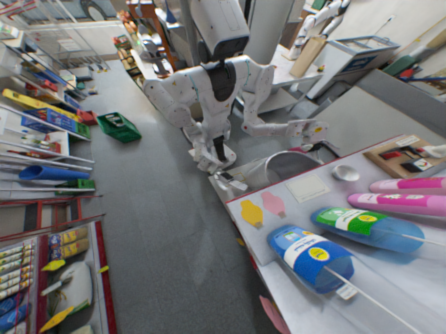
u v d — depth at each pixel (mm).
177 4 682
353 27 1984
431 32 1495
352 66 1744
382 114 1128
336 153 1698
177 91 305
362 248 178
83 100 2046
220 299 1037
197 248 1192
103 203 1335
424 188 210
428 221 183
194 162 1618
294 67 1378
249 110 552
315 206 264
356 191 284
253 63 348
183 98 319
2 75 1219
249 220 244
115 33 2305
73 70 2247
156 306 1000
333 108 1444
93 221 1200
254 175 469
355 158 327
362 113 1244
